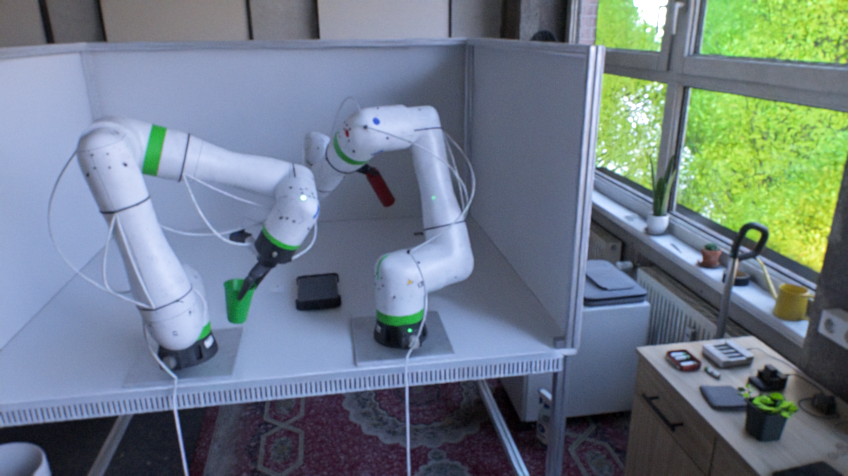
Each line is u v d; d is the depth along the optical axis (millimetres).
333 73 2547
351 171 1772
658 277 2844
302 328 1774
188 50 2427
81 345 1691
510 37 4294
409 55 2573
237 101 2522
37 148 1954
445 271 1653
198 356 1583
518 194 2083
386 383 1554
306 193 1448
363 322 1785
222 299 1970
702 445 1562
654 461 1815
